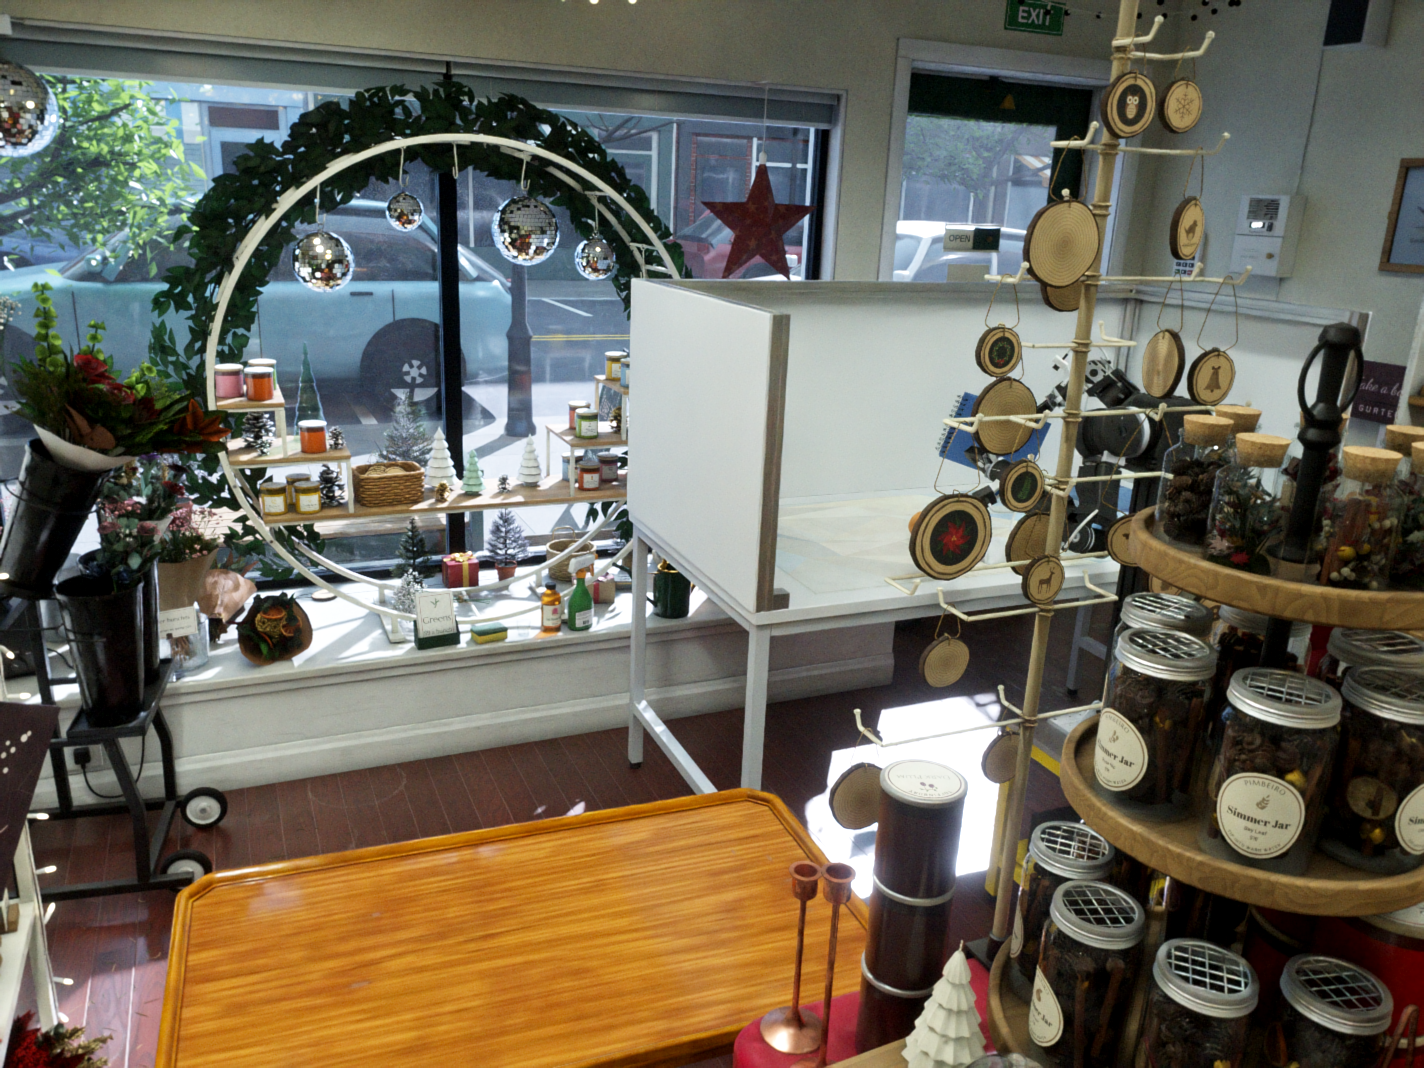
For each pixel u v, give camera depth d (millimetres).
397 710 3143
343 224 7395
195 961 1636
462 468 3686
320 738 3070
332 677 3029
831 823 2962
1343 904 842
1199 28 4109
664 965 1670
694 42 3476
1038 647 1188
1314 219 3749
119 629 2339
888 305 3128
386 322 7546
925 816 1040
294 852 2736
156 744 2900
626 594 3628
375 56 3174
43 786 2808
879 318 3129
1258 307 3002
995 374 1025
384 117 3057
